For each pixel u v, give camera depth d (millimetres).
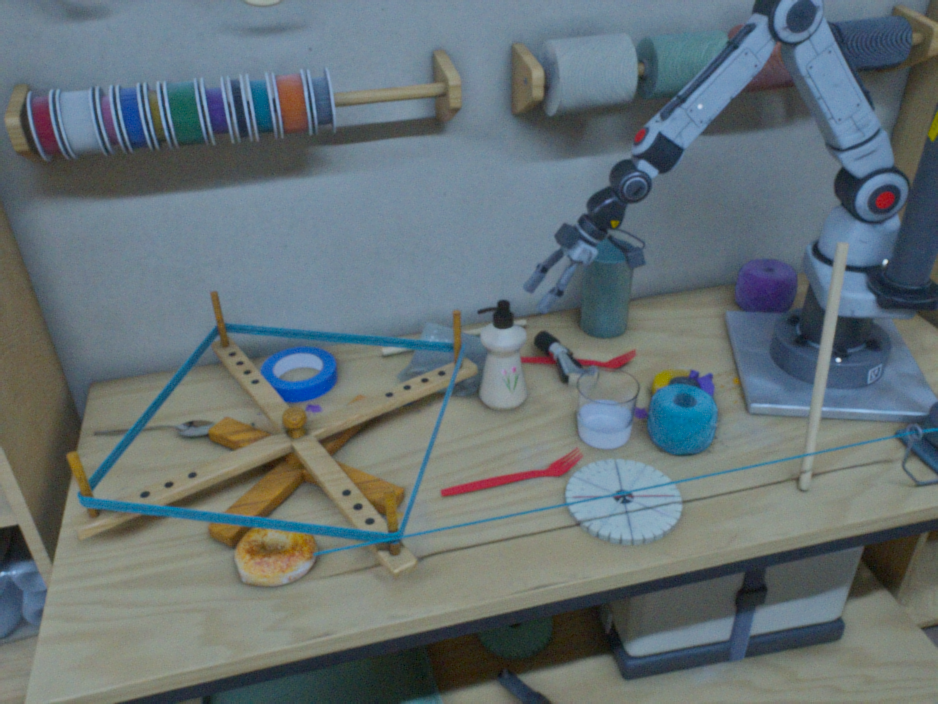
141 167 1214
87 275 1280
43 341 1274
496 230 1413
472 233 1405
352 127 1258
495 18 1225
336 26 1177
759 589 1447
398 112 1263
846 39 1267
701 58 1216
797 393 1277
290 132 1144
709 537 1065
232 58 1166
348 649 974
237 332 1320
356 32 1187
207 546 1071
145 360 1381
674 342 1434
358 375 1374
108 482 1175
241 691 1528
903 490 1129
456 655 1583
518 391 1272
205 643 951
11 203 1197
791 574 1455
